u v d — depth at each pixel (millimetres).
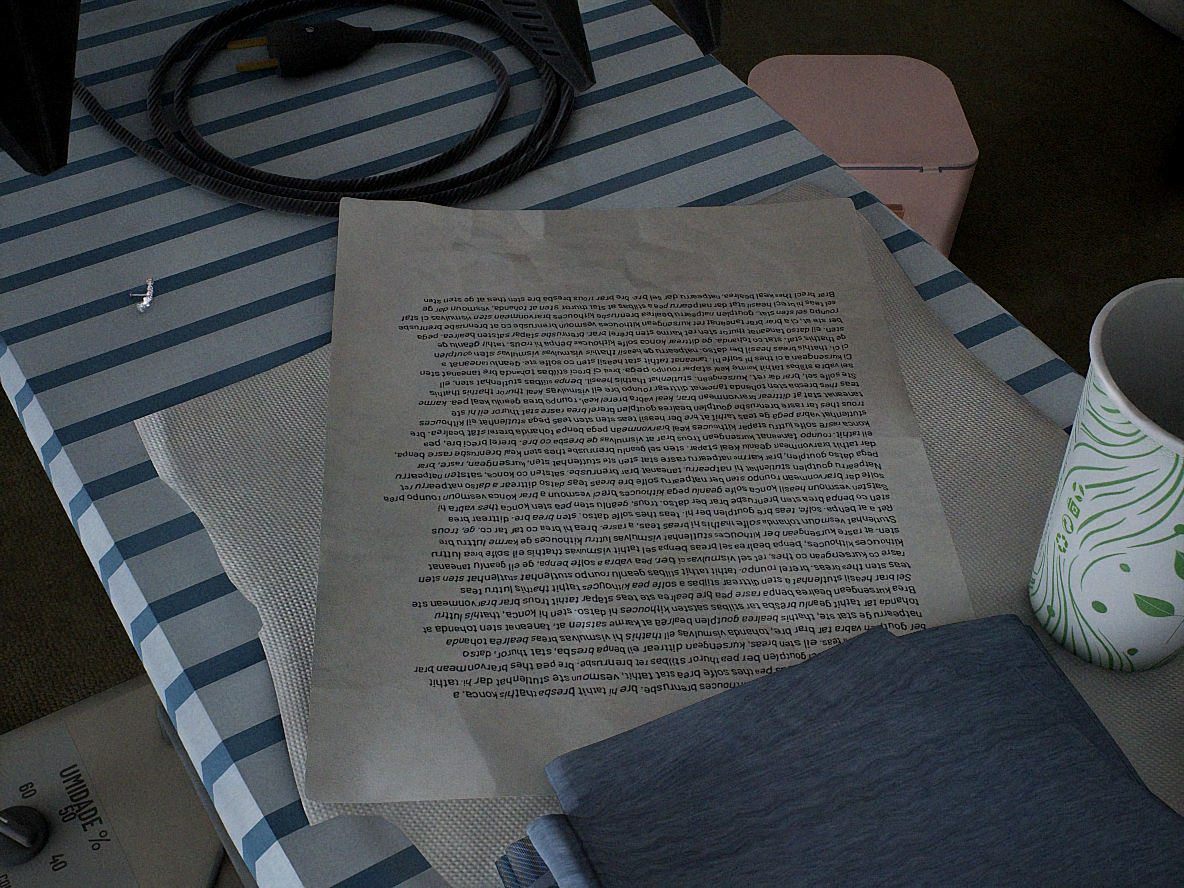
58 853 851
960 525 536
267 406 560
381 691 476
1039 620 504
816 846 427
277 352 581
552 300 606
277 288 606
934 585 516
